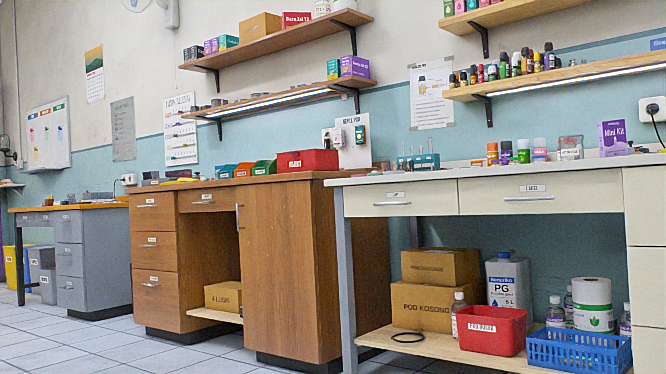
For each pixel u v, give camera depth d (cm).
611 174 130.9
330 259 207.0
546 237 196.3
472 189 154.7
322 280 202.7
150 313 274.4
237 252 287.4
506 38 204.2
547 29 194.2
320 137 267.0
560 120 192.1
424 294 191.8
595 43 183.9
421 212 165.9
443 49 221.6
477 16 193.8
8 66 535.9
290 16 258.2
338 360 209.4
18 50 518.0
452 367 209.7
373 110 245.5
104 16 406.4
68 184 453.8
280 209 210.3
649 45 173.5
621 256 180.3
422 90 228.4
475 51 212.5
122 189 395.2
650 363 124.7
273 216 213.0
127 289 344.7
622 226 179.9
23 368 238.1
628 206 126.8
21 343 283.5
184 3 339.0
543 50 195.3
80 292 325.6
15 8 520.3
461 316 165.7
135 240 282.2
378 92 243.4
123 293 342.5
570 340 171.0
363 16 237.7
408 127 233.5
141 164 377.1
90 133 425.7
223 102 298.3
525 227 201.2
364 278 223.9
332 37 260.3
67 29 447.8
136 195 280.5
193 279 264.5
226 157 315.5
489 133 209.5
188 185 248.0
